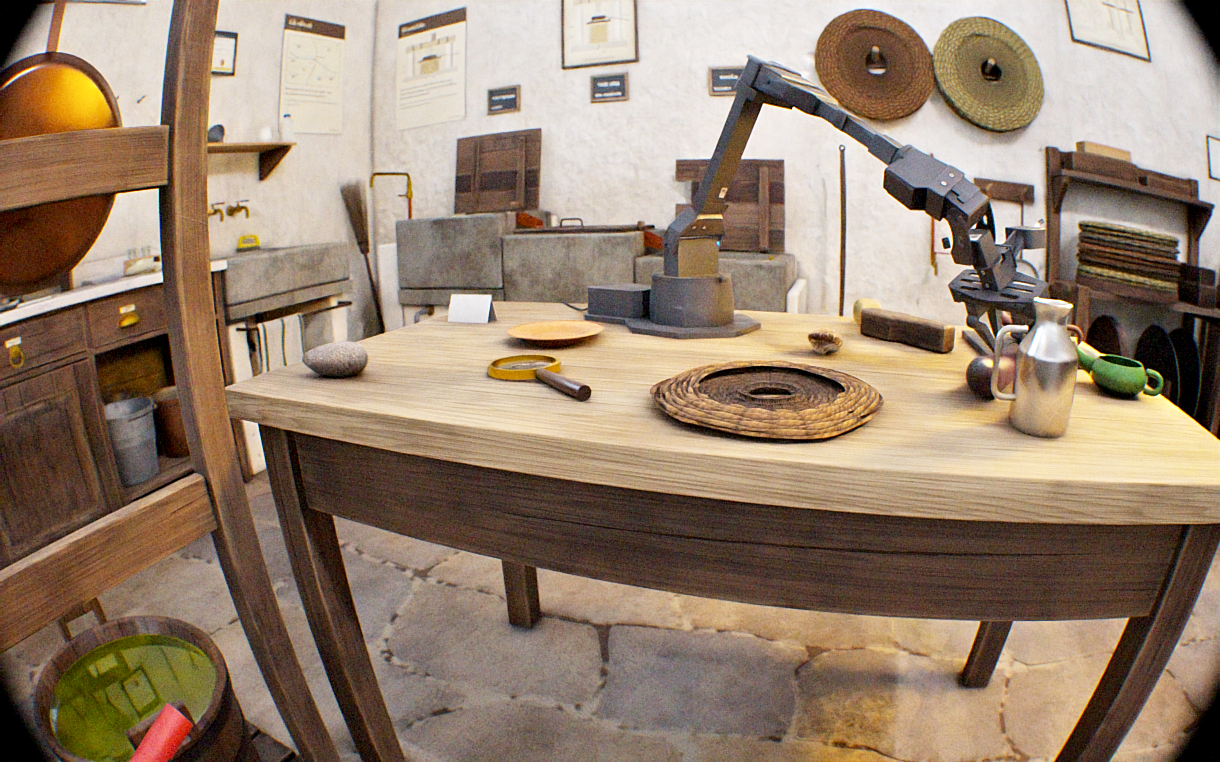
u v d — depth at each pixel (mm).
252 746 741
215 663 722
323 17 2855
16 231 380
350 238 3435
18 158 324
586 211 3130
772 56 2606
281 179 2853
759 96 766
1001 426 514
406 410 612
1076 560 435
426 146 3357
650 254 2715
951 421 536
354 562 1697
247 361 2209
